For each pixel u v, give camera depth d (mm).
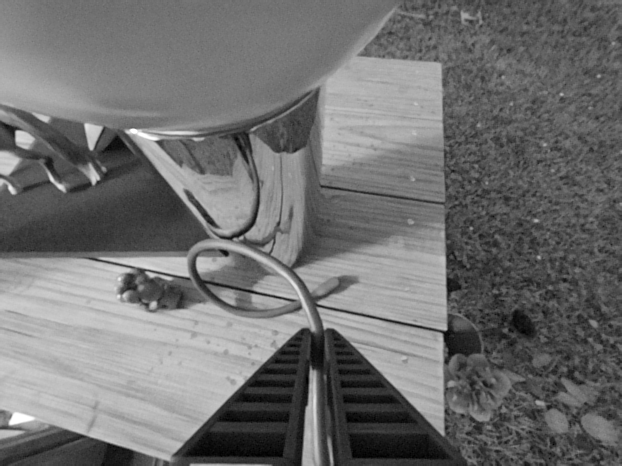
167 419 205
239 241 180
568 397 502
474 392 512
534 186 1188
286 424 66
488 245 1066
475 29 1820
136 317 243
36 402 214
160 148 99
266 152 110
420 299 240
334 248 267
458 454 56
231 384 214
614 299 931
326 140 340
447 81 1567
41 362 229
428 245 265
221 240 176
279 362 104
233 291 251
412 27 1873
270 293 249
